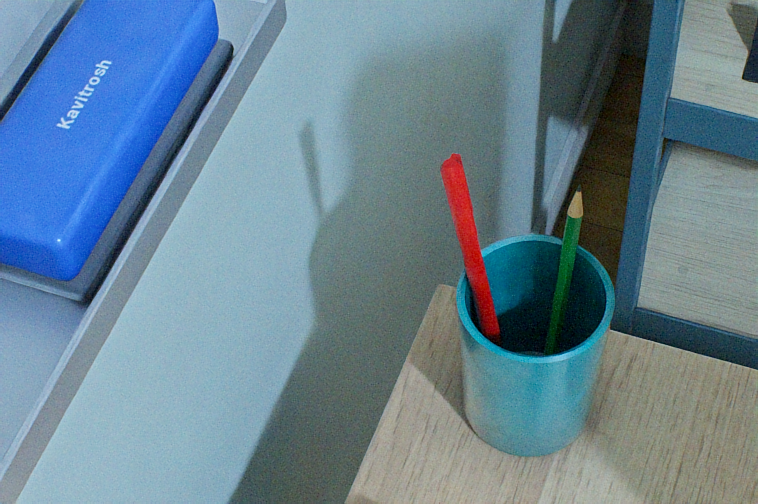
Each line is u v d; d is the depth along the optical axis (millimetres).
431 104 1098
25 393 437
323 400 1024
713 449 784
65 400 437
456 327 836
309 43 806
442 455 788
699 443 787
